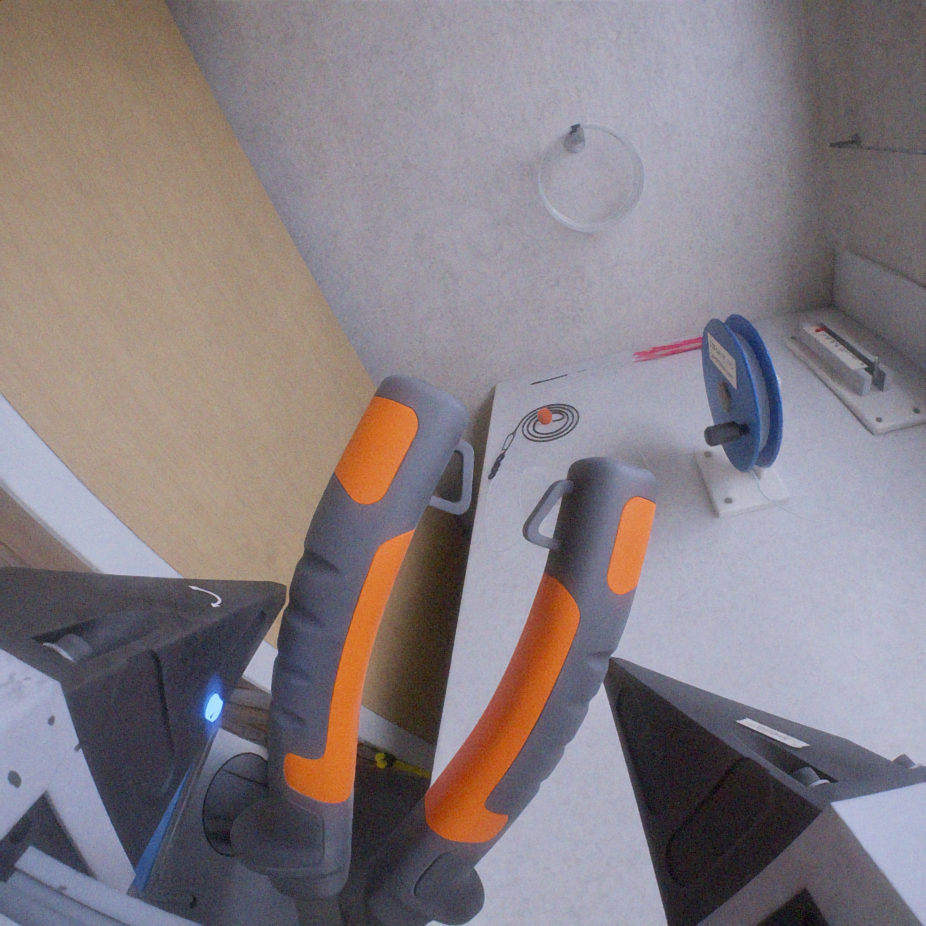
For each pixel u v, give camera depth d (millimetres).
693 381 557
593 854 213
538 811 249
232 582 77
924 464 301
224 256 440
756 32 333
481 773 70
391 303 700
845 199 436
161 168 348
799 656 252
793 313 586
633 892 185
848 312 518
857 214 427
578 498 78
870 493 314
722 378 338
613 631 74
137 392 319
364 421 75
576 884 201
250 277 482
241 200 474
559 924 184
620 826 221
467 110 476
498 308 684
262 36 405
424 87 458
